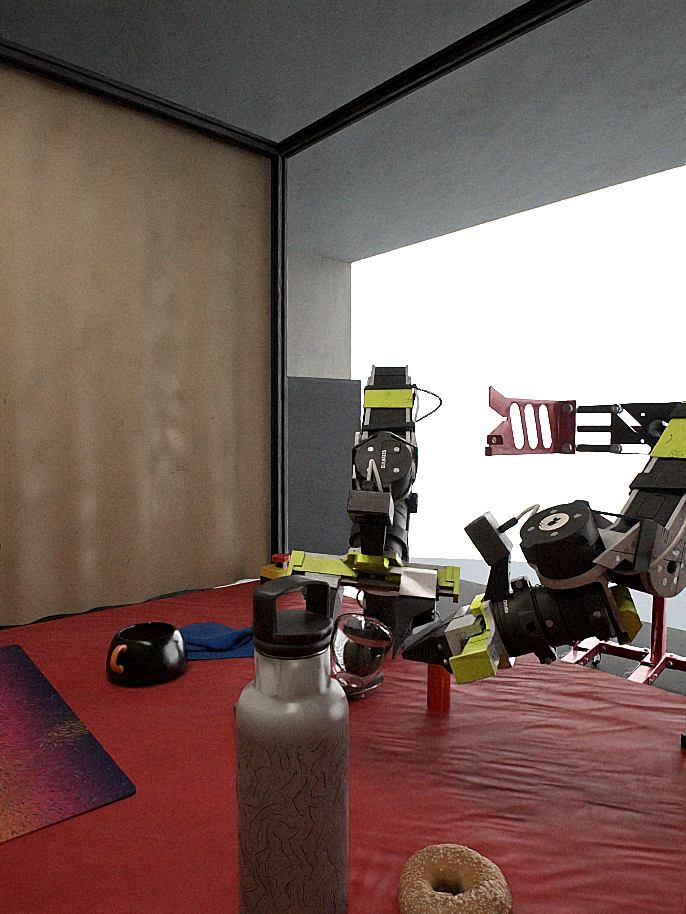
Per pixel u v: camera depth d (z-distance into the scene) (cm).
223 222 135.4
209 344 134.4
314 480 290.7
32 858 49.2
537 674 88.5
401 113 265.4
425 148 299.2
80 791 58.4
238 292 140.0
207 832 53.1
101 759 64.3
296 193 358.5
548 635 51.6
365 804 57.4
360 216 397.6
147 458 125.7
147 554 126.2
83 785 59.5
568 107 258.0
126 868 48.4
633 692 82.0
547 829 53.5
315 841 35.5
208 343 134.3
